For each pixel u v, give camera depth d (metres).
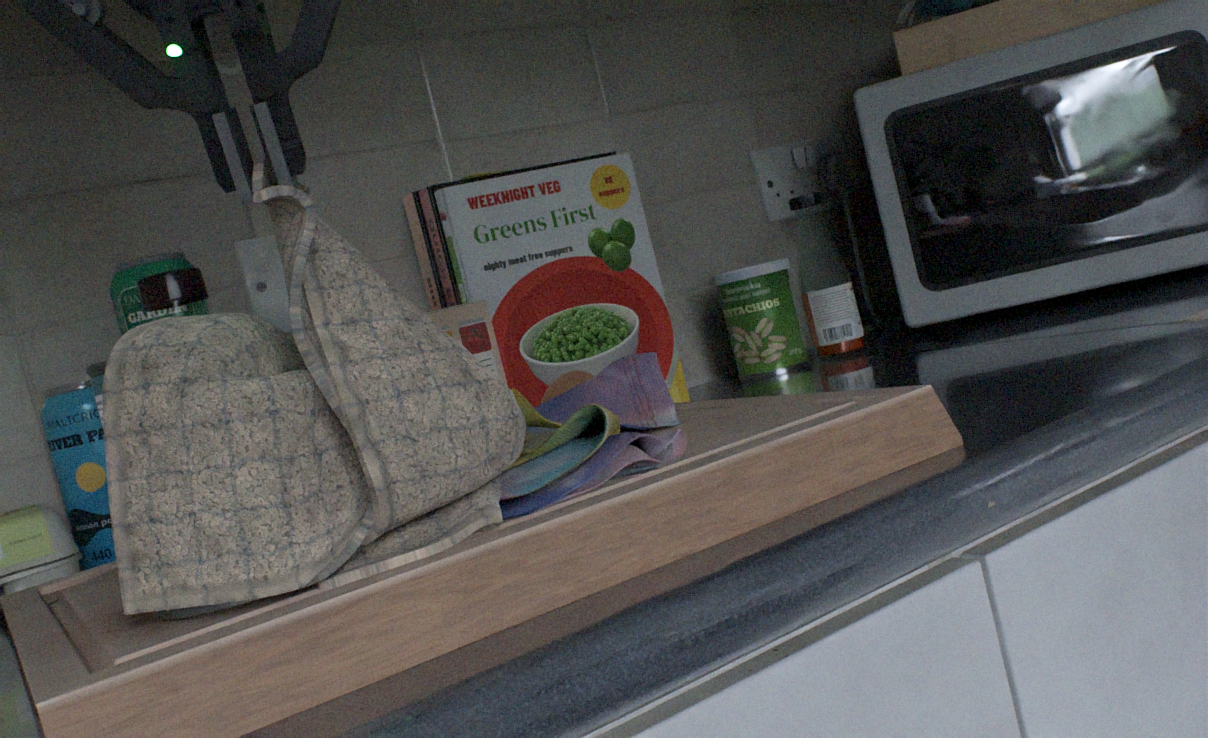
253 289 0.976
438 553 0.470
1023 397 0.680
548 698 0.404
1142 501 0.635
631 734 0.448
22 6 0.908
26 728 0.484
